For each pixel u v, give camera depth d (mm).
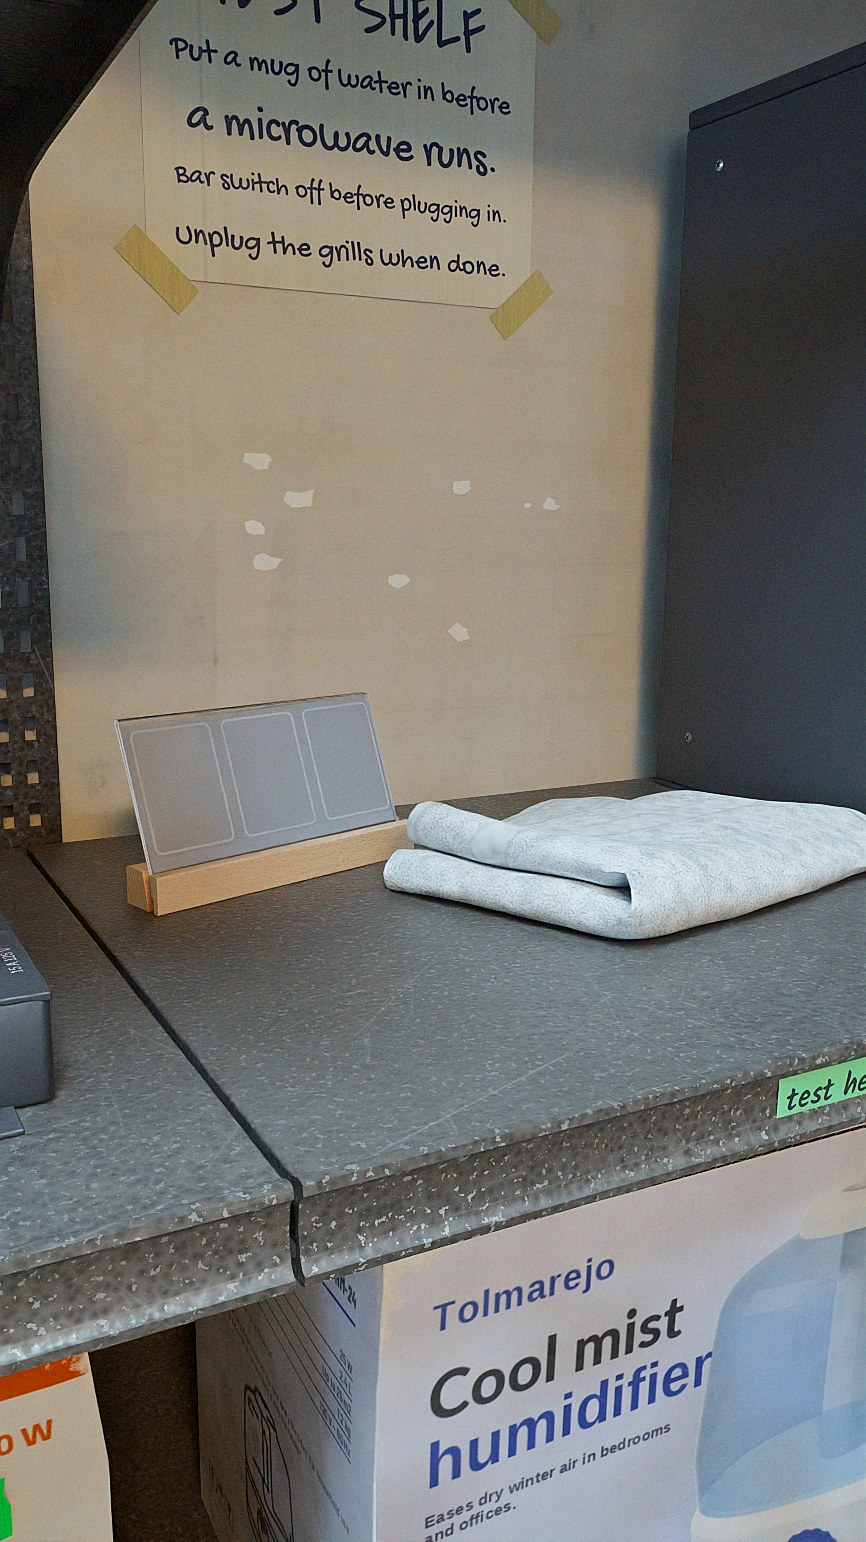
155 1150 392
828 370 741
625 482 911
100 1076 442
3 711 717
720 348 819
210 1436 665
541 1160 417
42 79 493
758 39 893
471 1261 447
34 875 678
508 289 838
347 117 766
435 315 818
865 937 593
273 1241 375
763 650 809
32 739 749
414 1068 451
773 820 691
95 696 762
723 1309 508
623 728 951
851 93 708
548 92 826
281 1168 387
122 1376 794
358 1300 452
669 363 909
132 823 787
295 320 776
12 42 465
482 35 796
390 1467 447
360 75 765
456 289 820
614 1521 505
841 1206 525
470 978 537
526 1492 481
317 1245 381
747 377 800
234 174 741
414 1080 441
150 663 774
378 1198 389
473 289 826
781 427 778
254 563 792
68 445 728
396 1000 512
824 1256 527
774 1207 508
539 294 849
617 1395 492
